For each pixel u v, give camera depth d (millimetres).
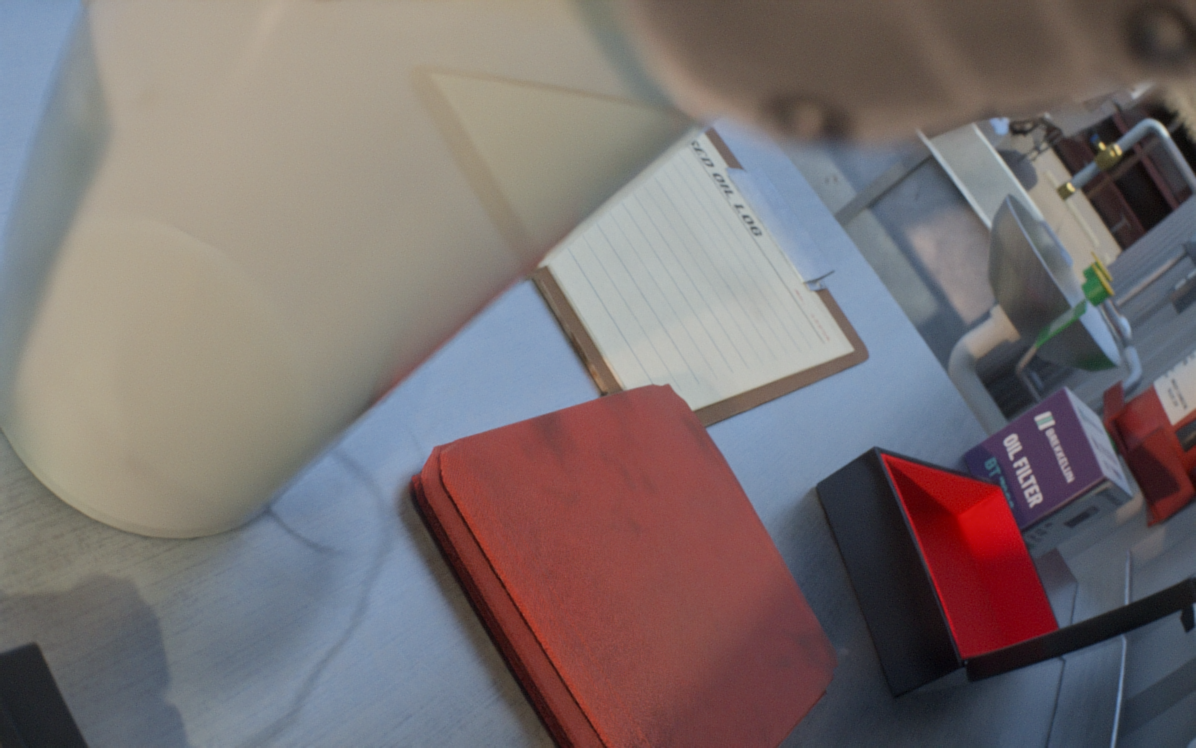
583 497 328
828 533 468
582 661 282
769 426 489
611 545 323
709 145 664
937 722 437
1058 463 614
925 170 1748
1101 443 630
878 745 391
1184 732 470
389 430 306
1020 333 1170
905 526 440
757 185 664
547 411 370
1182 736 467
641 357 430
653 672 300
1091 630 352
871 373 639
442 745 249
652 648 307
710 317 502
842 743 374
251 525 249
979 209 1696
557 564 301
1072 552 983
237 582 235
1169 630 638
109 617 202
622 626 304
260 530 250
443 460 295
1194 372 784
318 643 242
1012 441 651
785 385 523
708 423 441
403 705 248
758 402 488
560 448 335
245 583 237
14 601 184
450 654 270
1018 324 1161
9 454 204
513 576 285
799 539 445
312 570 254
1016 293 1133
